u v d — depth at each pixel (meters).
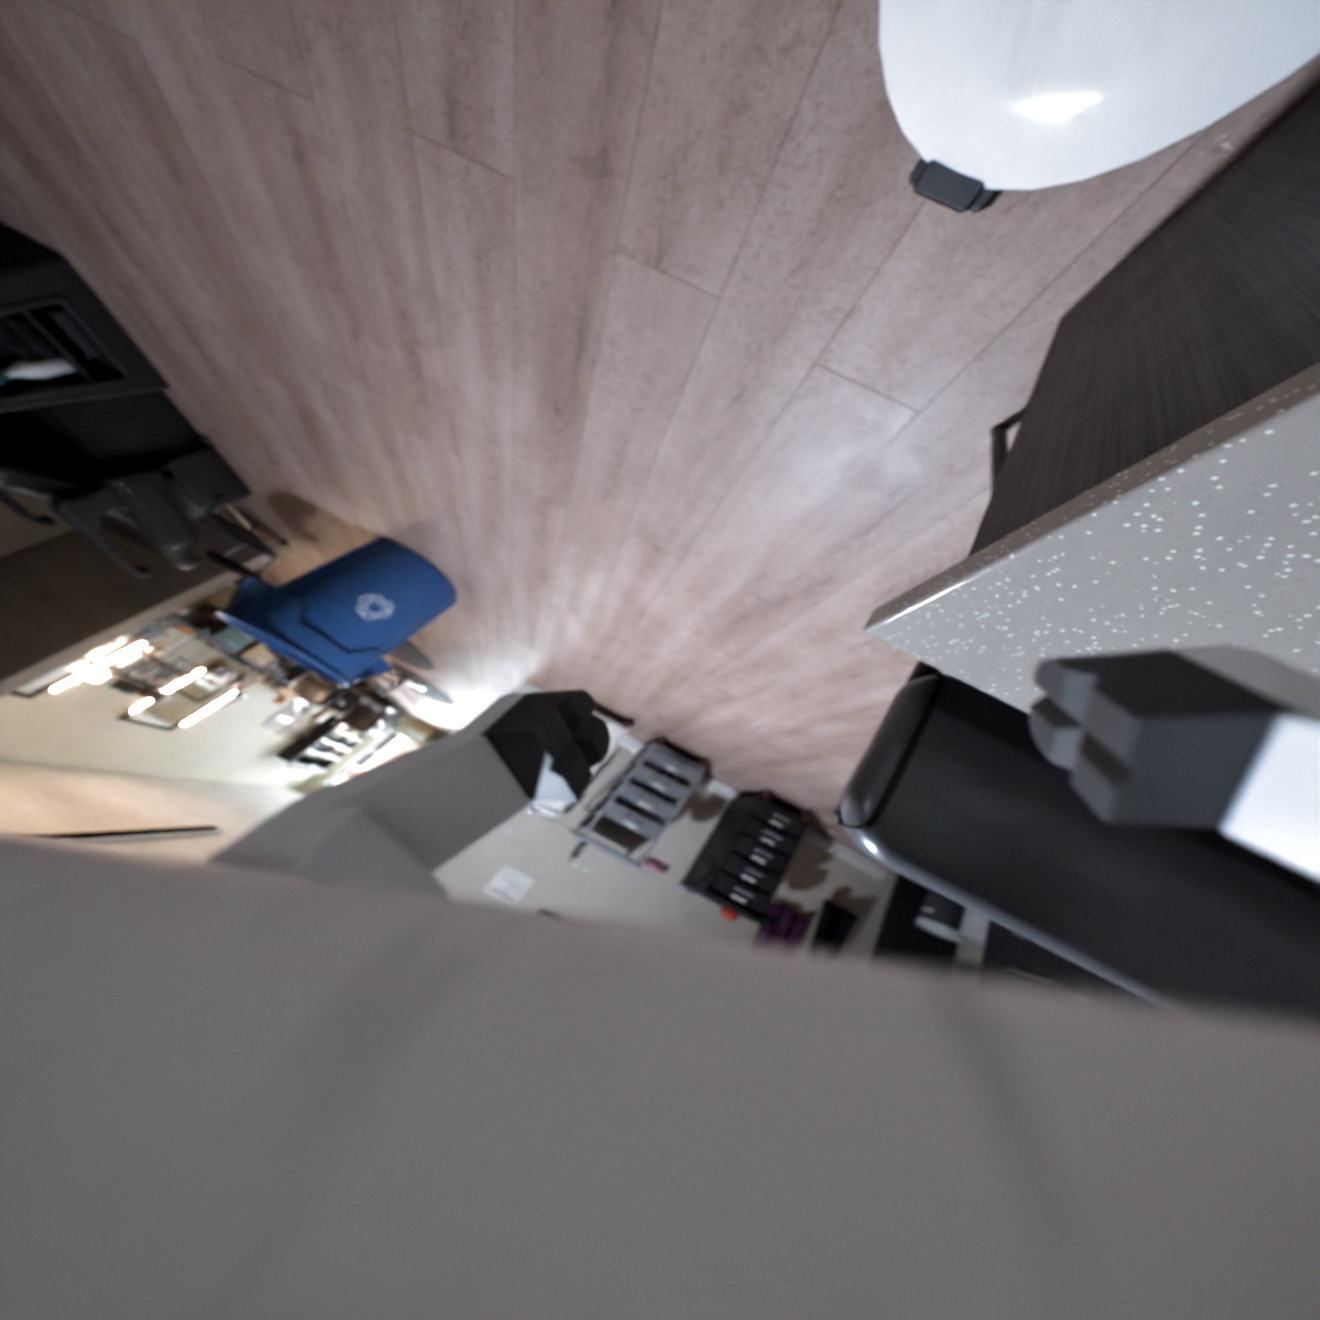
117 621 2.847
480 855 2.643
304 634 1.785
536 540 1.558
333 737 8.517
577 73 0.572
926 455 0.769
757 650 1.523
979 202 0.307
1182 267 0.317
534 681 3.111
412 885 0.053
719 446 0.932
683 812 3.041
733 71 0.516
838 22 0.460
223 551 3.252
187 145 0.893
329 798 0.054
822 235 0.597
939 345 0.639
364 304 1.030
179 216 1.053
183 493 2.165
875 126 0.504
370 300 1.013
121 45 0.789
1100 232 0.497
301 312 1.139
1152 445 0.180
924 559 0.942
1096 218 0.490
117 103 0.884
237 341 1.359
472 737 0.063
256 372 1.453
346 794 0.054
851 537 0.976
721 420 0.881
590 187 0.664
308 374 1.341
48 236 1.337
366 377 1.238
